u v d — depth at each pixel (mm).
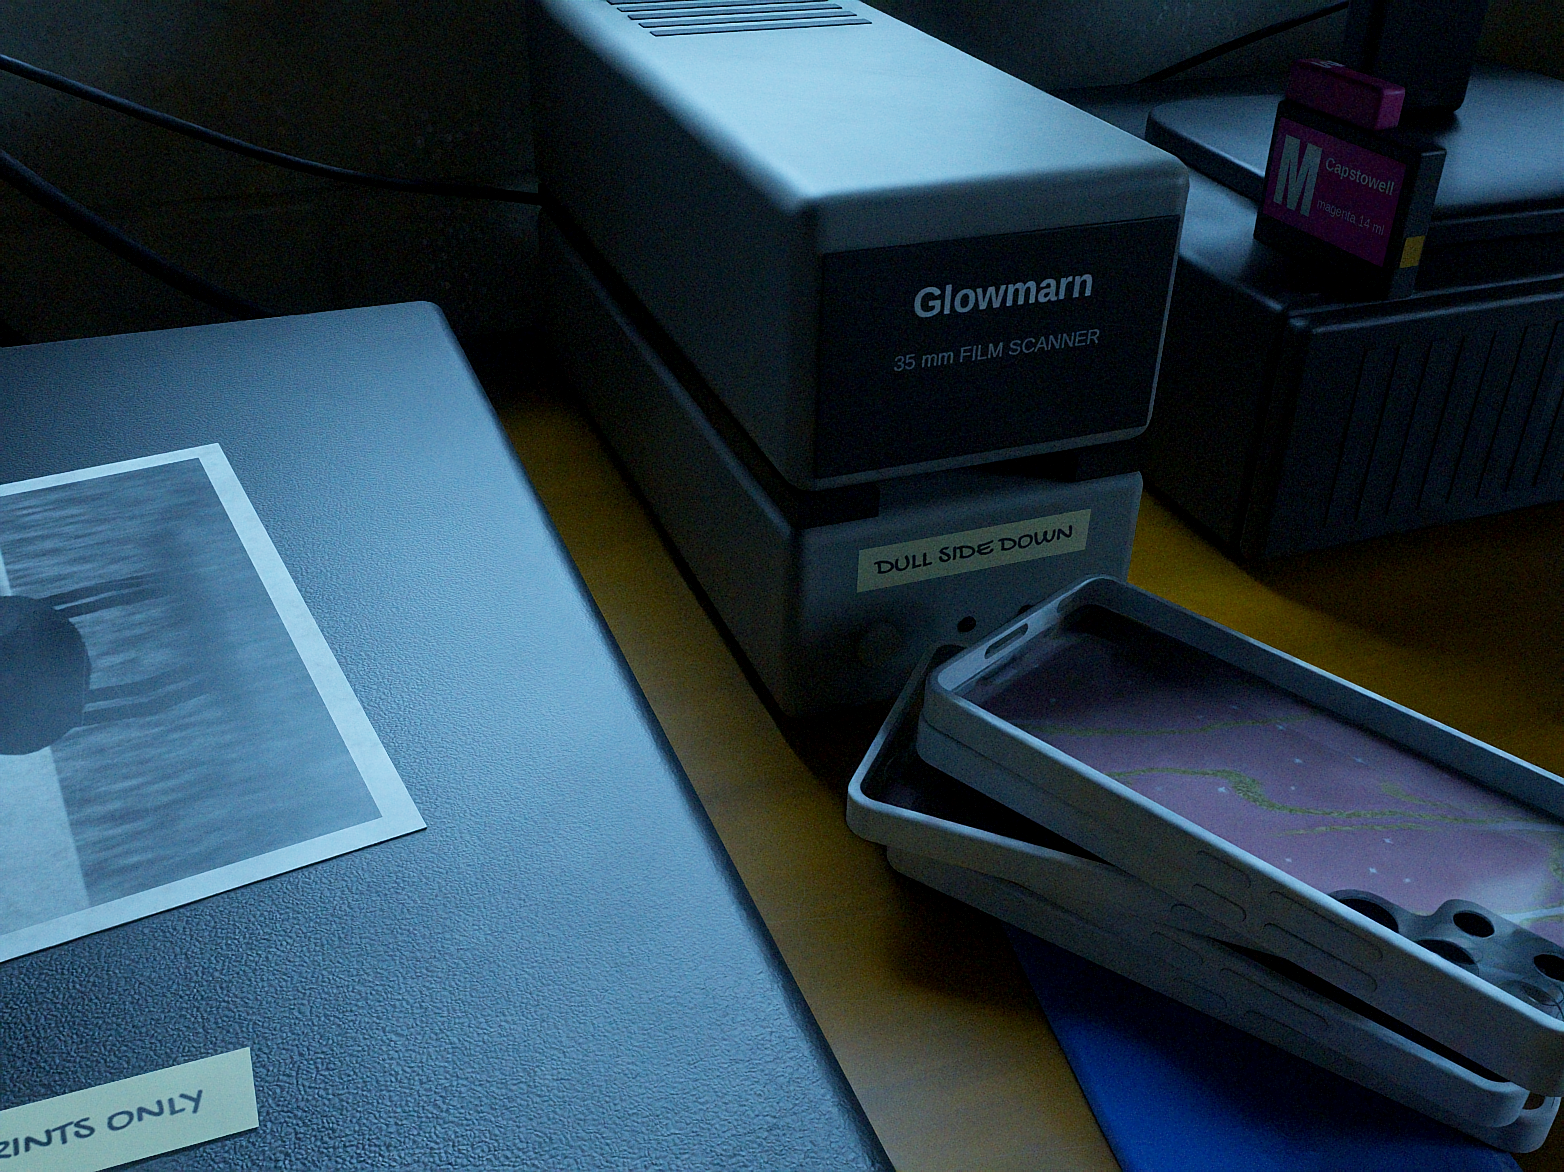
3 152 510
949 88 465
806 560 425
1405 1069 332
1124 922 368
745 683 482
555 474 598
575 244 605
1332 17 834
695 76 470
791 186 383
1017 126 430
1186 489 567
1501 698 485
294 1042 241
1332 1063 350
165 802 289
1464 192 572
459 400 443
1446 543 569
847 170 391
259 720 311
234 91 650
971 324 404
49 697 316
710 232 439
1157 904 358
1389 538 571
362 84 668
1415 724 381
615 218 534
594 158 546
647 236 500
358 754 303
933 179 387
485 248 724
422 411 436
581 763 303
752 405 430
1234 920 341
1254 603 530
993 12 759
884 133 421
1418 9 634
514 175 712
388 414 434
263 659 329
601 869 277
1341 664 499
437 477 403
